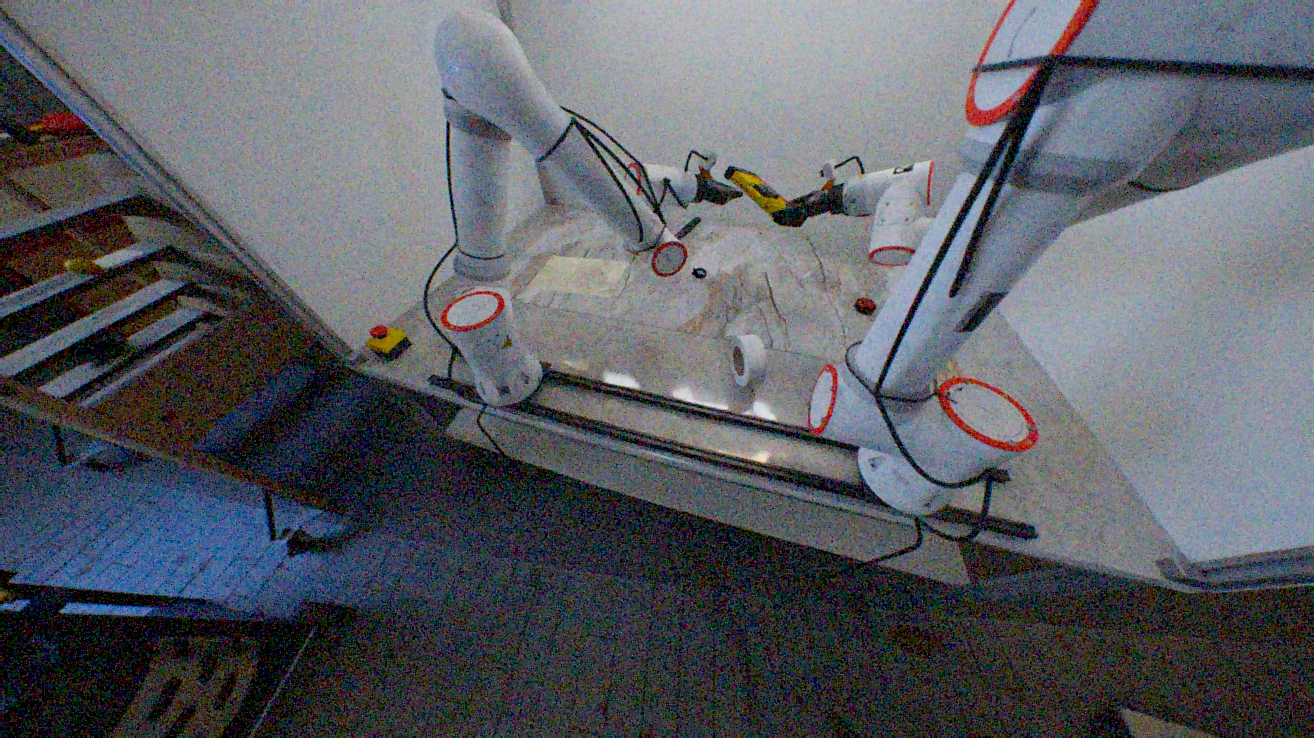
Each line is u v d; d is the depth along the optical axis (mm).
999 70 221
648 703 807
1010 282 267
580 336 851
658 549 1079
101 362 1166
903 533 892
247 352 821
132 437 638
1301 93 151
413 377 757
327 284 730
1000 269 259
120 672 536
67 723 469
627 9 959
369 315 840
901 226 524
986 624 895
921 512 484
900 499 487
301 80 606
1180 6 146
